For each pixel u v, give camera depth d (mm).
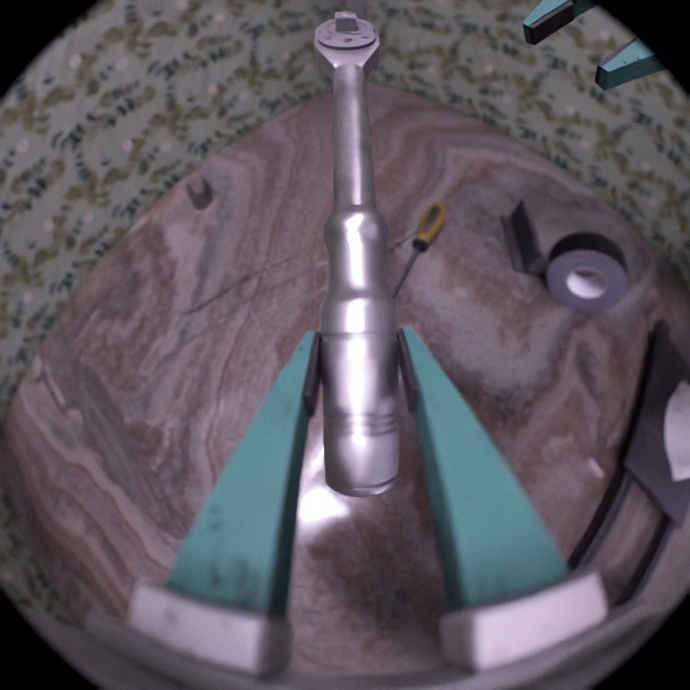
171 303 418
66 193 314
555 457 316
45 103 164
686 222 303
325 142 532
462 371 363
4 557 174
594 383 344
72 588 244
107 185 384
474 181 478
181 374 379
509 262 415
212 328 399
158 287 431
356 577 285
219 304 412
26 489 307
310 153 520
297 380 81
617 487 268
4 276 269
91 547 284
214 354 386
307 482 328
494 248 424
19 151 178
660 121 210
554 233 435
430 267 415
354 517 312
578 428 325
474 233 435
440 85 545
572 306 381
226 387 371
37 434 349
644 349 353
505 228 429
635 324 369
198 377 377
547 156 517
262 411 71
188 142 473
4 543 199
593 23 153
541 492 302
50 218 312
